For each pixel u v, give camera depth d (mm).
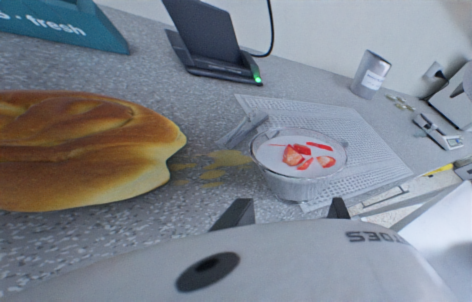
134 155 120
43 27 164
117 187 111
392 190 1485
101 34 183
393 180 296
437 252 206
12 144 90
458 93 120
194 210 138
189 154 165
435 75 758
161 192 136
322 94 394
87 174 100
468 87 100
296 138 118
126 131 121
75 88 156
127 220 117
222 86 251
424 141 515
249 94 268
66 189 96
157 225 122
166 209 130
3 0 144
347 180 242
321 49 460
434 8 486
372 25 456
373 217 1181
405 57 625
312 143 120
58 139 102
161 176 134
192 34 229
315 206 190
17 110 99
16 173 86
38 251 93
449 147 527
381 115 487
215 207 146
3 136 92
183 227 128
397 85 776
